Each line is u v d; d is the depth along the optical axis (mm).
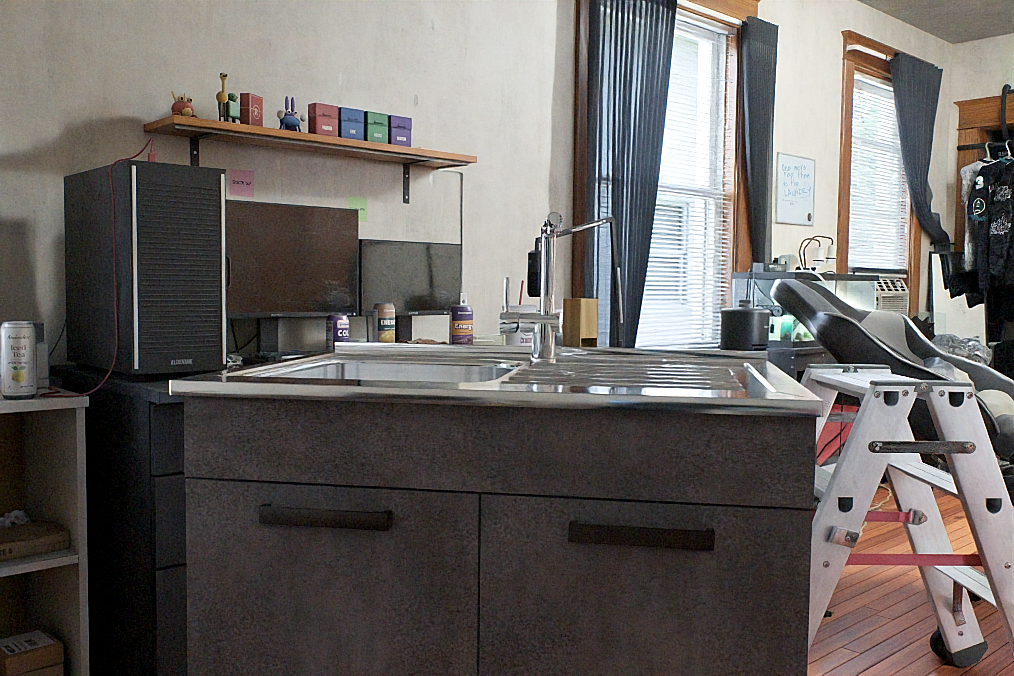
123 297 1901
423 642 1152
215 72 2544
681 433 1080
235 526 1188
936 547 2298
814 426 1053
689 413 1077
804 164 4656
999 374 2909
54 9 2258
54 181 2278
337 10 2795
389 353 1651
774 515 1067
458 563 1138
